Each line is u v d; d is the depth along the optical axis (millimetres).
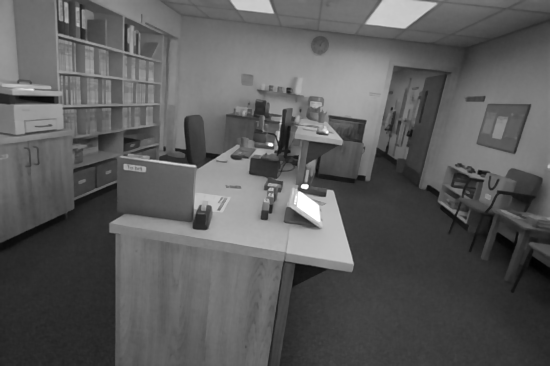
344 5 3605
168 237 1109
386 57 5046
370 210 3981
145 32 4033
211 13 4841
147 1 4146
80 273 1988
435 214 4171
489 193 3176
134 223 1141
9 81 2237
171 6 4733
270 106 5419
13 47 2408
